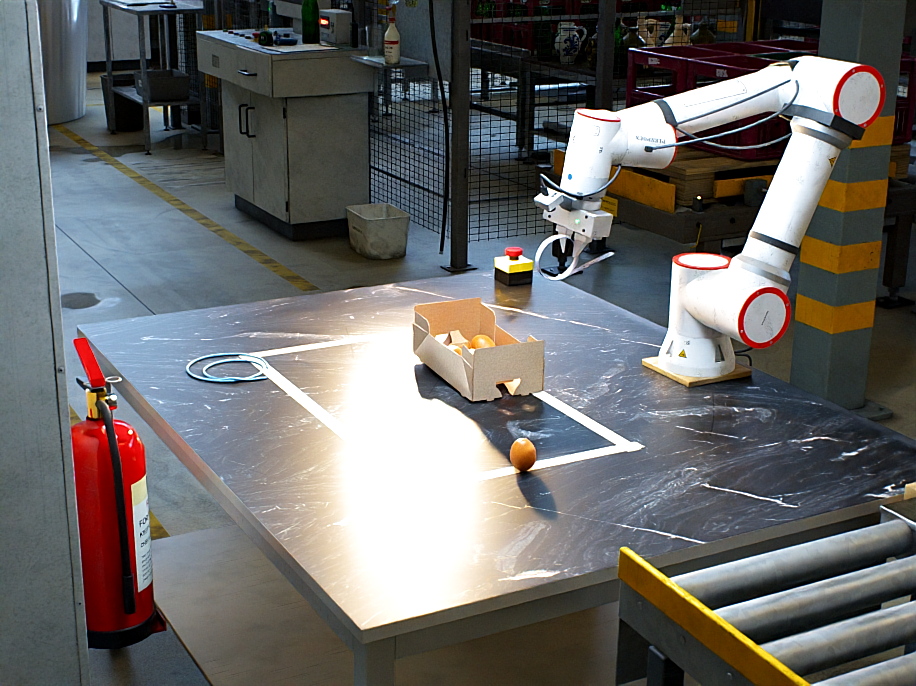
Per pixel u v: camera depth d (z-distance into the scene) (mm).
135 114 9899
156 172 8524
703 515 2169
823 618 1892
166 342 2953
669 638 1840
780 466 2354
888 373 5142
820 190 2584
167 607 2973
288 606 2982
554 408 2603
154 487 4128
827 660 1770
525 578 1969
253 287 6151
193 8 8934
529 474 2313
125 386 2752
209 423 2517
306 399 2637
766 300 2581
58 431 2099
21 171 1969
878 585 1927
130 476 2372
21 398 2059
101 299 5957
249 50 6689
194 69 10054
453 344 2810
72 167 8649
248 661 2771
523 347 2633
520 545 2066
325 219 6965
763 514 2175
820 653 1765
